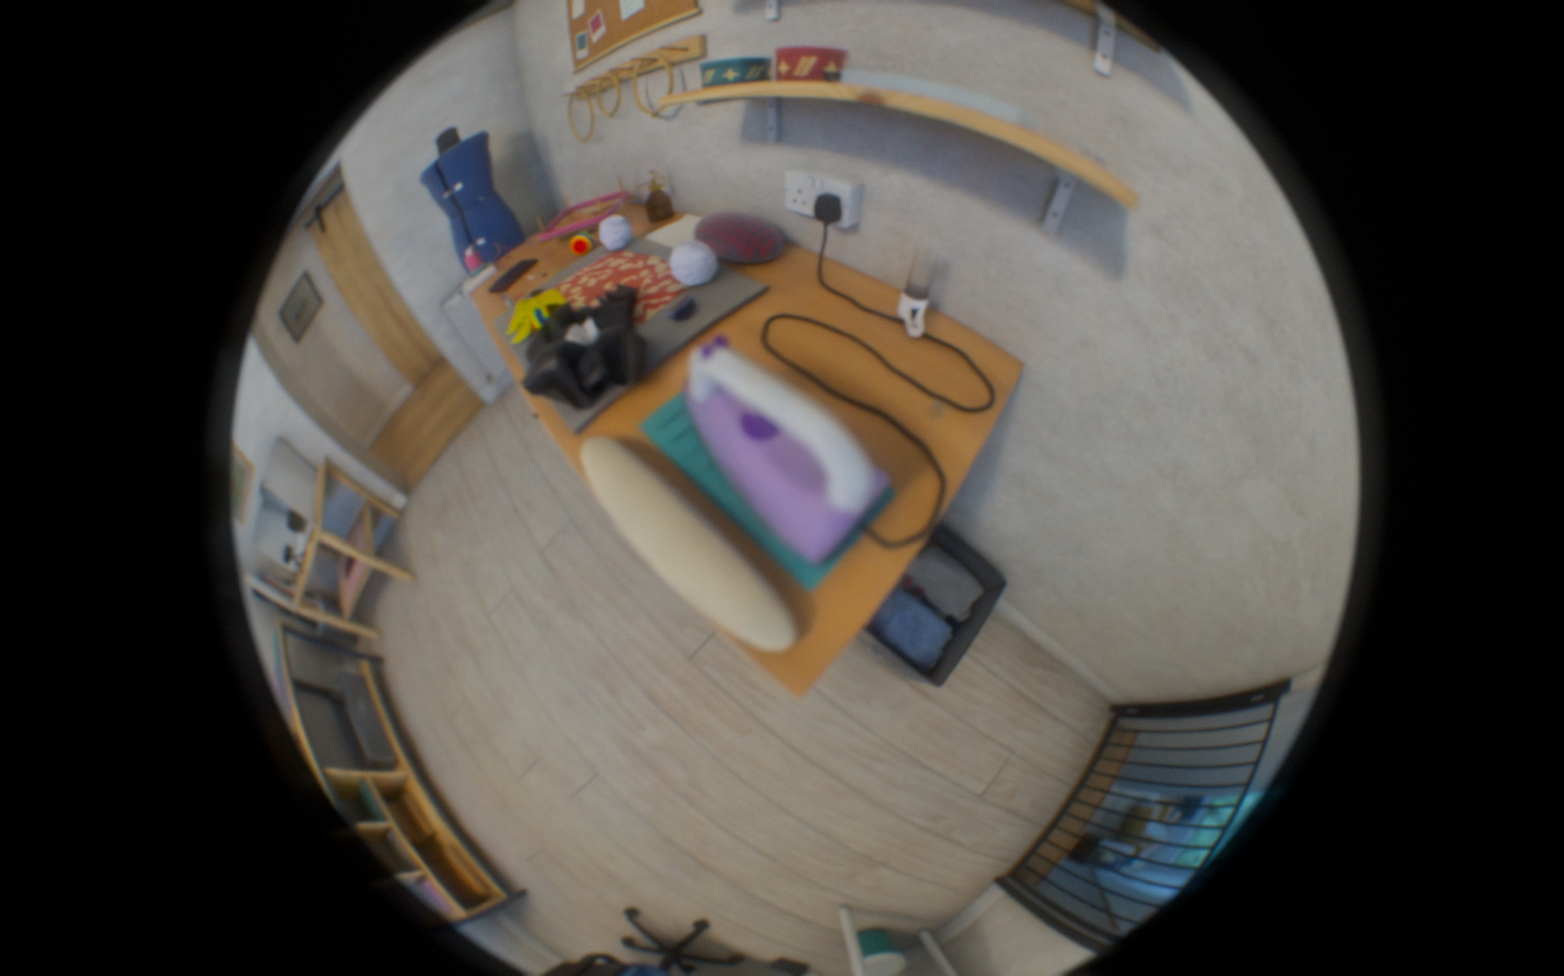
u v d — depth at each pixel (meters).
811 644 0.316
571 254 0.690
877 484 0.308
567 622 1.115
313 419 0.472
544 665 1.025
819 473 0.307
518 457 1.446
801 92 0.224
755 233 0.554
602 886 0.554
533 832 0.632
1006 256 0.396
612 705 0.988
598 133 0.640
